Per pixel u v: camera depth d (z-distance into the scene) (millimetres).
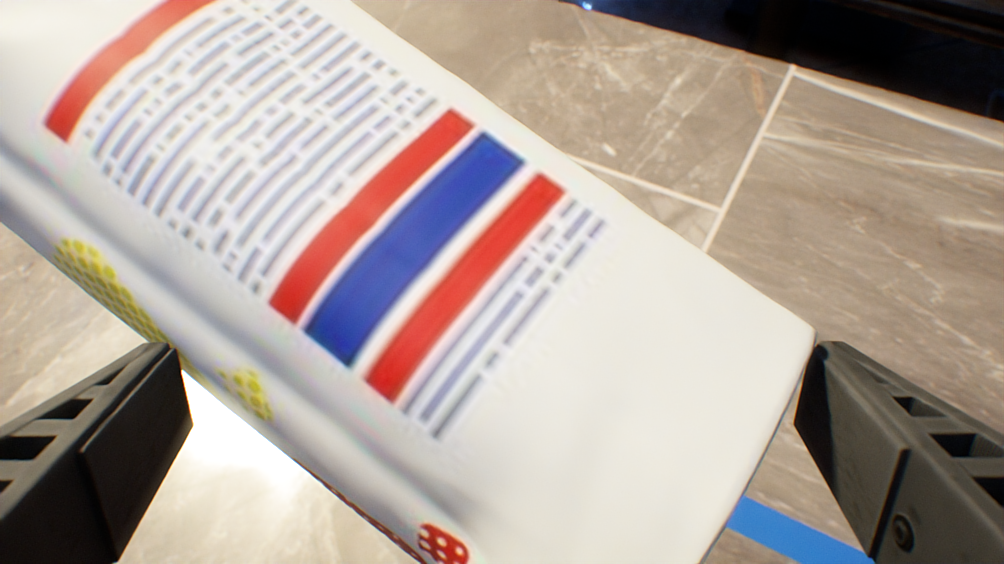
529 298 92
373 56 106
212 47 101
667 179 426
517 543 88
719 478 86
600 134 451
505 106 471
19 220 111
